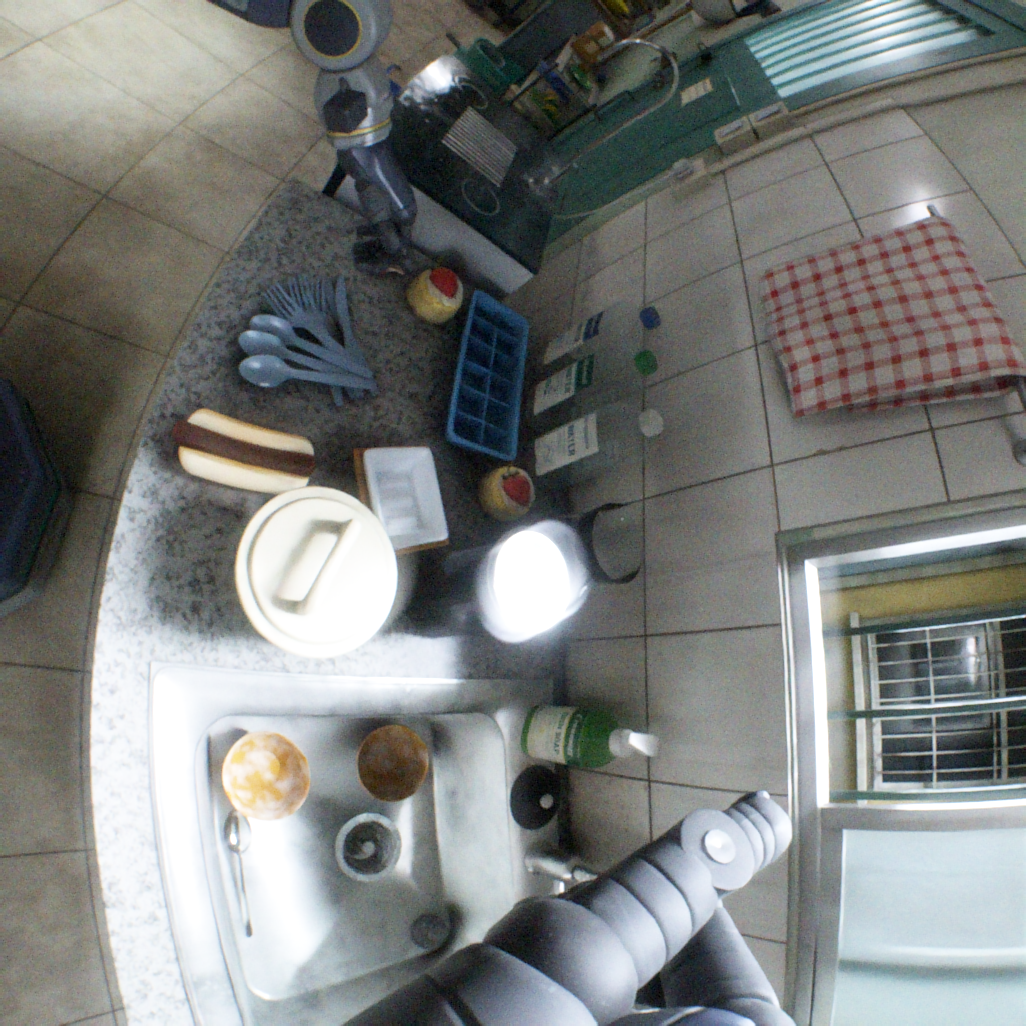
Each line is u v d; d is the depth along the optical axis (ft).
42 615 1.109
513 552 1.242
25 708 0.932
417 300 1.514
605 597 2.086
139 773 0.578
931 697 8.309
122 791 0.522
